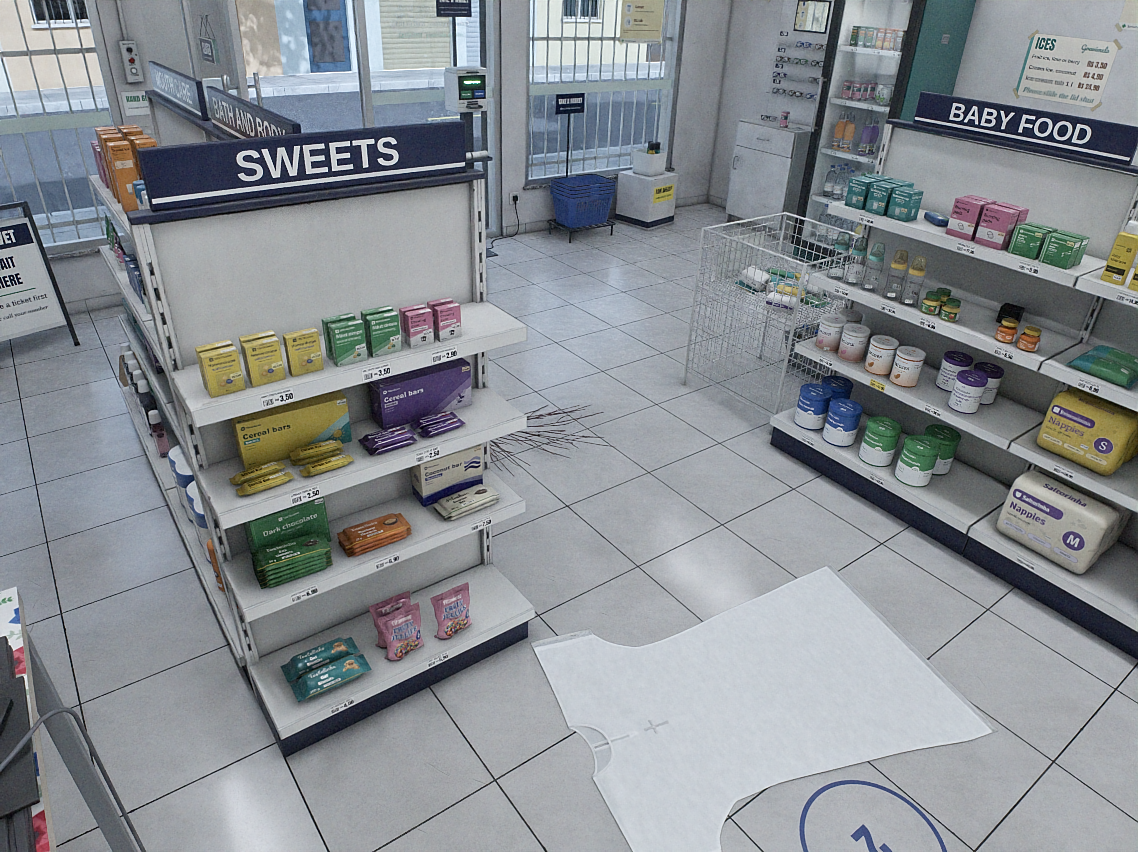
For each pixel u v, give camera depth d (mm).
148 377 2586
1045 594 2420
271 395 1433
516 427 1856
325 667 1852
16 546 2490
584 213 5594
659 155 5817
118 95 3865
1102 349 2267
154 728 1913
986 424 2505
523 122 5375
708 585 2467
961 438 2872
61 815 1695
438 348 1618
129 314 2898
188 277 1437
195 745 1877
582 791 1818
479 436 1797
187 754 1854
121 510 2683
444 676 2091
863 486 2905
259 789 1784
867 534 2728
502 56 5055
